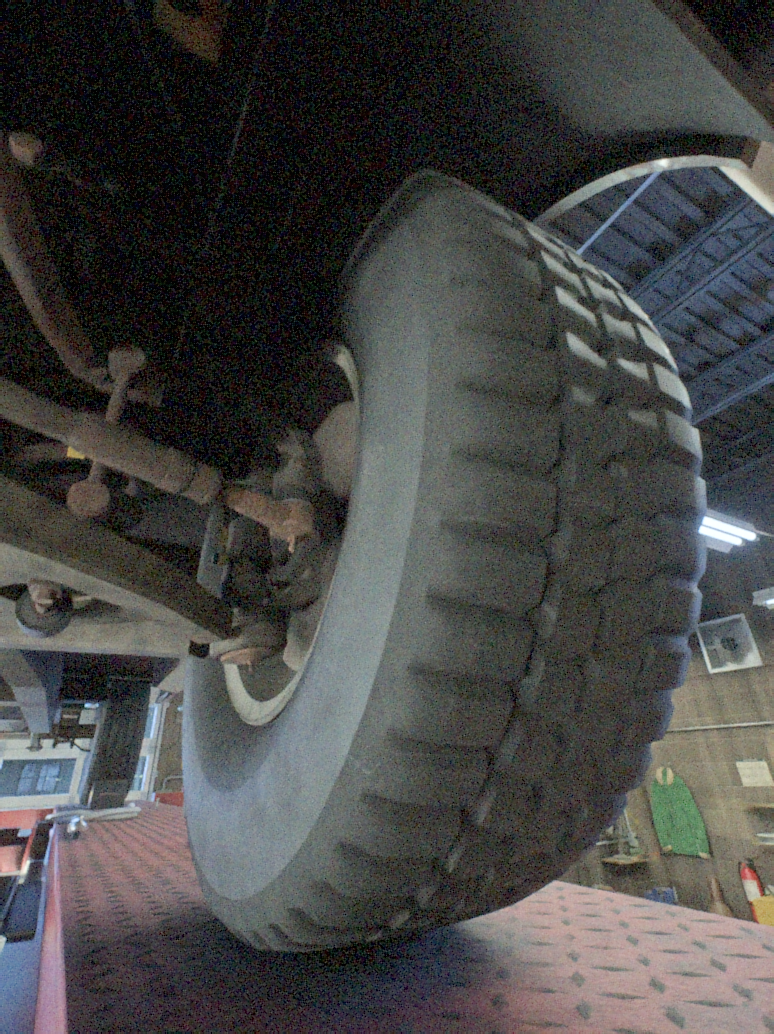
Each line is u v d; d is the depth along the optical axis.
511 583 0.246
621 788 0.319
